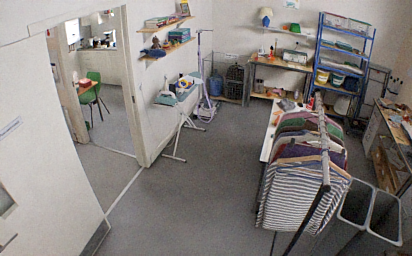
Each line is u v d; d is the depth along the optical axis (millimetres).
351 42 3508
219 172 3042
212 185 2860
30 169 1240
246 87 4461
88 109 4412
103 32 5228
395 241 1179
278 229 1506
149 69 2675
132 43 2223
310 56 3999
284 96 4253
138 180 2916
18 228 1130
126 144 3511
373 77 3560
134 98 2524
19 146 1135
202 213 2519
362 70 3688
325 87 3793
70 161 1642
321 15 3484
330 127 1409
